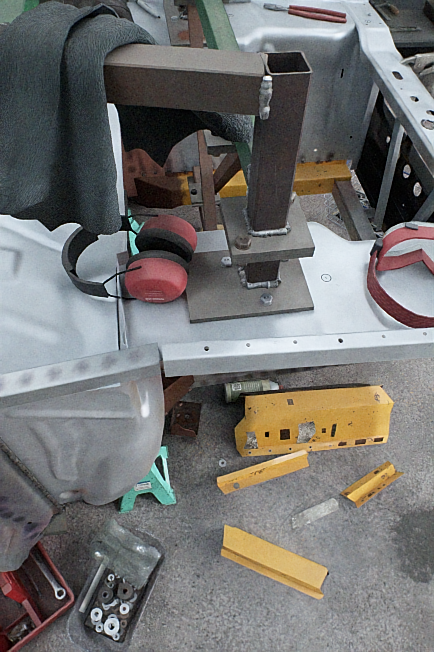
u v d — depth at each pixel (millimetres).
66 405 758
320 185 1798
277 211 690
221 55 549
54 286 812
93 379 699
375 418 1612
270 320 796
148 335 775
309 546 1468
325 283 842
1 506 934
